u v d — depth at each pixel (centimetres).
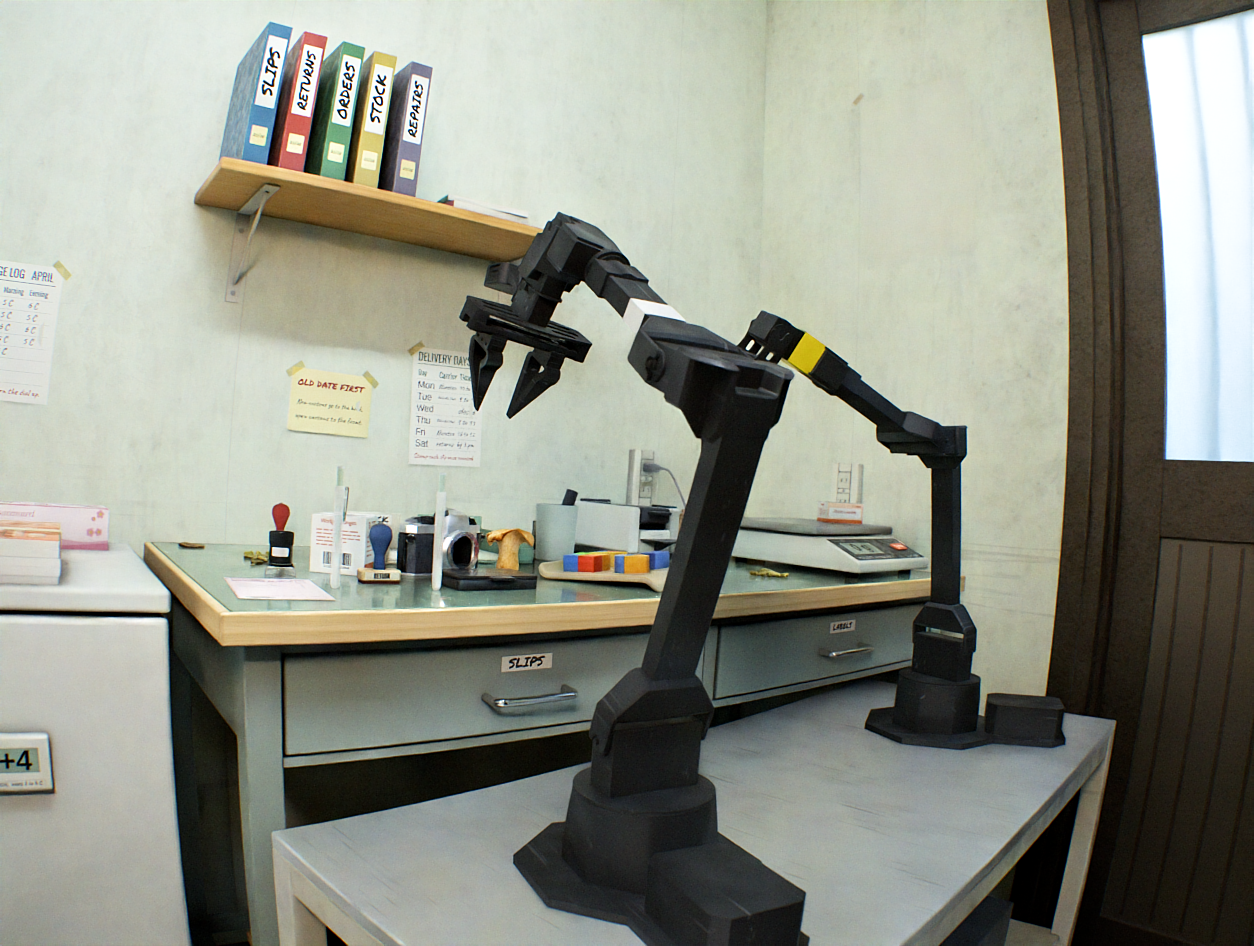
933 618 117.4
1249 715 117.1
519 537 122.3
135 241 115.8
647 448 184.1
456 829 74.9
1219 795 119.1
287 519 125.3
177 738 115.3
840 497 180.8
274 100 110.7
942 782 93.5
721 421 60.1
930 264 168.1
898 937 57.0
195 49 118.7
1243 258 122.5
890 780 94.6
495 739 94.5
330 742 81.3
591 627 98.6
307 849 65.9
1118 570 138.6
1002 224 154.9
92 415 113.0
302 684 79.5
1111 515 137.6
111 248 113.3
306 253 134.7
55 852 69.5
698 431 61.7
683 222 189.2
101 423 114.0
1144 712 132.7
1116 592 138.5
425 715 88.4
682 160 188.6
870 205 180.5
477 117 154.4
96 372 113.1
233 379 127.8
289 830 69.2
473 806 81.1
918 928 58.4
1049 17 143.3
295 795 134.8
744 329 202.7
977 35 158.2
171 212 119.2
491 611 89.9
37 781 67.8
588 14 170.0
